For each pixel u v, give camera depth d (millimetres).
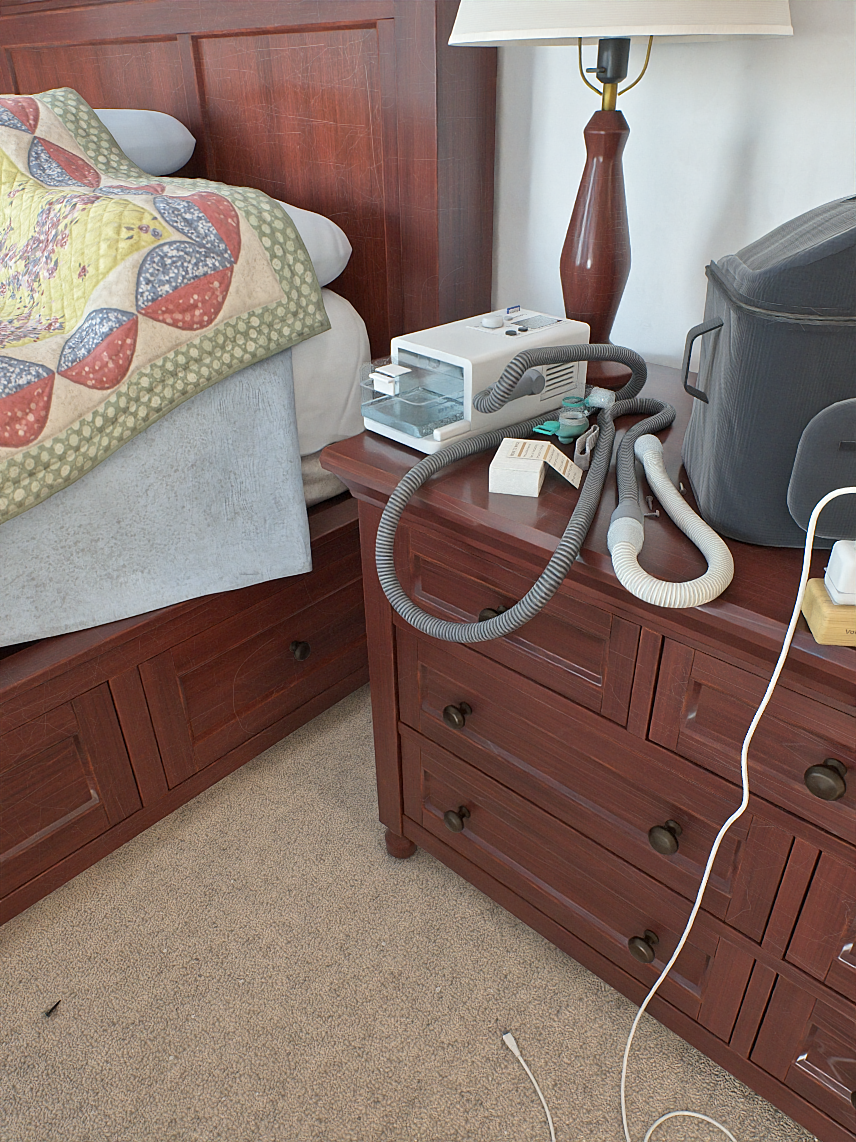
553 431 920
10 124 1354
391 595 868
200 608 1244
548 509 833
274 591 1348
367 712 1655
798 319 648
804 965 828
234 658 1347
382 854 1354
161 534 1214
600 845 973
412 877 1314
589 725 899
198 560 1248
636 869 943
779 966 849
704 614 699
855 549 607
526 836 1081
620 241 1074
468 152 1314
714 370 769
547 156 1327
